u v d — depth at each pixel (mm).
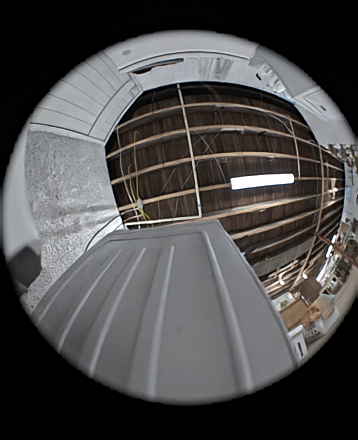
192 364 57
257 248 1731
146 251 366
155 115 1053
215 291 188
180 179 1496
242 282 193
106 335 84
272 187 1512
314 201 1562
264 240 1850
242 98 986
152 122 1195
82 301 137
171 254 330
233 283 197
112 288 198
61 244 474
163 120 1192
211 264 263
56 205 464
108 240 471
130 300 177
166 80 705
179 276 244
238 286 186
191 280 228
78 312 105
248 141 1284
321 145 874
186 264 283
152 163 1412
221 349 76
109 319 119
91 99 363
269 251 1953
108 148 1221
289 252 1764
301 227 1740
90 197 900
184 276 242
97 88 295
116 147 1292
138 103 972
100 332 83
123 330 106
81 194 772
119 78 366
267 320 96
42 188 303
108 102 584
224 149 1349
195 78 718
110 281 226
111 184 1316
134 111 1086
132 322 127
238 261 257
